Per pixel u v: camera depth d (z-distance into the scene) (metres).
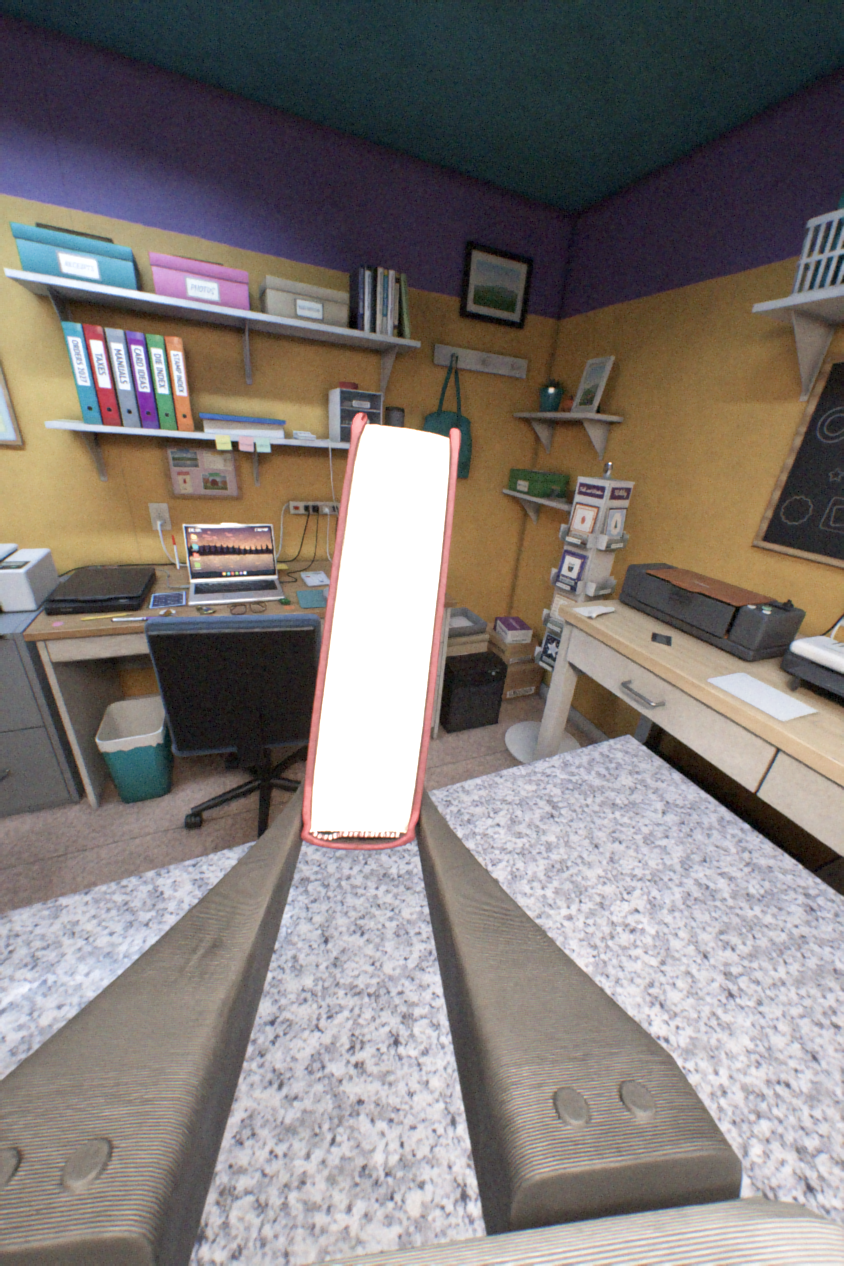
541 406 2.147
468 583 2.644
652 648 1.171
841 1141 0.428
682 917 0.622
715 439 1.553
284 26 1.187
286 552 2.147
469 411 2.210
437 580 0.155
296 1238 0.352
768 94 1.264
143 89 1.379
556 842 0.721
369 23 1.156
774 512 1.398
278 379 1.837
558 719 1.571
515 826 0.744
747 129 1.370
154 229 1.515
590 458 2.094
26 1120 0.054
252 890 0.099
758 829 1.462
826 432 1.257
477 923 0.092
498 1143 0.057
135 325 1.598
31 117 1.318
